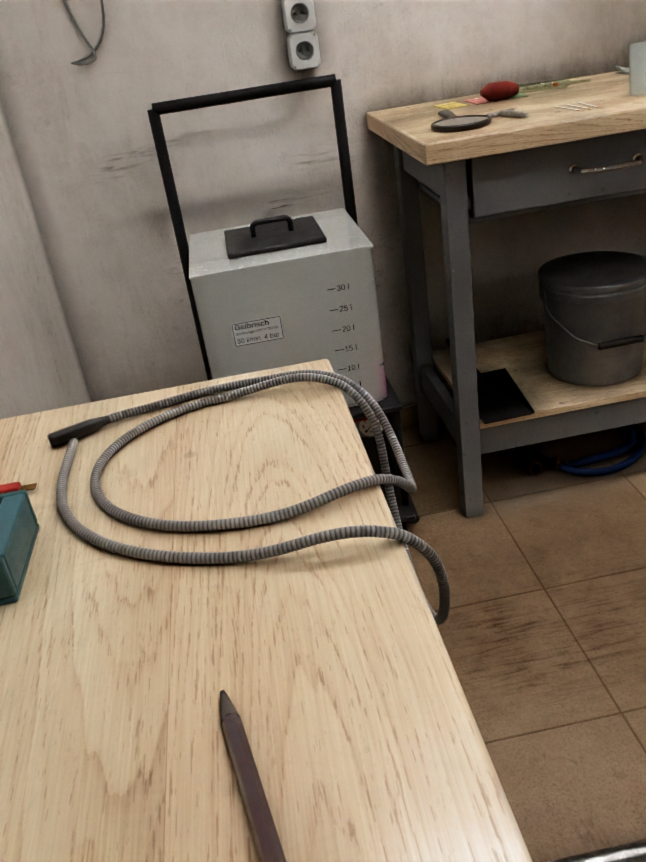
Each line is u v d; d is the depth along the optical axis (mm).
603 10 1889
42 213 1907
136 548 408
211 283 1549
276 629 350
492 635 1551
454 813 262
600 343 1773
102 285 2005
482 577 1703
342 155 1826
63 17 1734
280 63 1838
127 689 331
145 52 1786
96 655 351
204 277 1542
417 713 300
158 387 2150
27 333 1650
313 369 588
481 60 1898
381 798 270
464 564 1749
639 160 1525
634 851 1107
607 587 1625
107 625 368
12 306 1581
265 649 340
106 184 1899
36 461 520
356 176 1977
